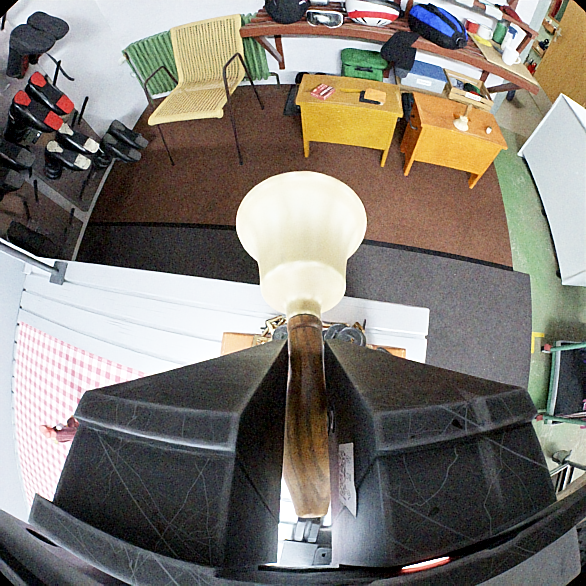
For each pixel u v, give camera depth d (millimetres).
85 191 1449
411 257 1360
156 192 1578
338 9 900
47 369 495
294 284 135
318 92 1079
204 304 513
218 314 494
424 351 452
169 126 1727
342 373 60
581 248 982
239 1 990
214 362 64
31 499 401
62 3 428
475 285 1301
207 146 1629
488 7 516
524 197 1400
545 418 967
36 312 548
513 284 1281
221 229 1470
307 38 1295
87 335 508
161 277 519
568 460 837
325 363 114
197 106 1208
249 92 1740
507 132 1540
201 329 490
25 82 591
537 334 1204
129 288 521
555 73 1101
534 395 1127
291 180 145
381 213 1426
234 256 1430
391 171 1484
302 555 338
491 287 1290
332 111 1150
